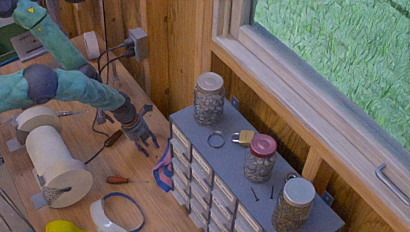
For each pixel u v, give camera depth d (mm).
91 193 1454
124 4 1855
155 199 1455
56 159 1304
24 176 1479
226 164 1069
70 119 1670
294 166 1242
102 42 1994
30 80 1010
